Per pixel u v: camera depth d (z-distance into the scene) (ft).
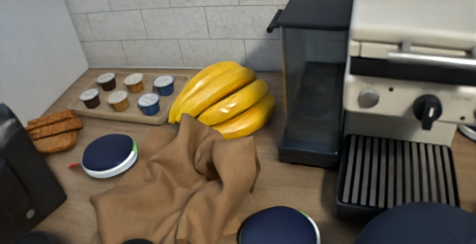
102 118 2.311
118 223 1.535
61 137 2.110
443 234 0.873
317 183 1.687
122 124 2.247
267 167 1.810
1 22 2.052
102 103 2.450
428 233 0.890
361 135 1.692
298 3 1.459
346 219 1.439
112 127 2.235
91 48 2.823
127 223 1.551
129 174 1.861
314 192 1.647
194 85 2.013
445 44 0.897
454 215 0.935
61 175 1.937
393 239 0.934
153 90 2.496
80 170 1.953
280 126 2.049
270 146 1.929
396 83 1.026
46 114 2.462
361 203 1.380
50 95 2.551
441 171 1.443
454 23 0.913
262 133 2.020
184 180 1.718
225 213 1.406
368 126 1.647
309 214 1.555
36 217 1.617
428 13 0.977
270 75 2.489
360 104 1.109
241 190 1.458
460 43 0.879
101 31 2.687
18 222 1.518
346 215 1.423
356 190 1.434
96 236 1.585
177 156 1.700
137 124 2.227
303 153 1.689
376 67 1.024
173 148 1.707
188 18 2.434
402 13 0.990
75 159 2.033
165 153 1.712
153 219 1.611
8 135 1.431
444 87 0.979
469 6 0.998
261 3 2.233
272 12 2.255
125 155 1.886
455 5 1.010
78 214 1.700
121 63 2.847
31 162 1.540
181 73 2.660
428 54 0.848
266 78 2.465
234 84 1.982
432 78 0.982
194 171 1.727
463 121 1.017
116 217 1.548
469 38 0.865
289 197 1.644
